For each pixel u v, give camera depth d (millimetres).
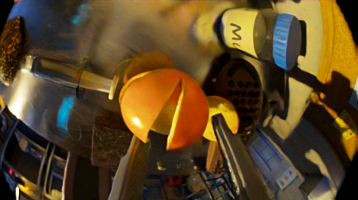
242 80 164
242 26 102
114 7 92
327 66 56
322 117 111
